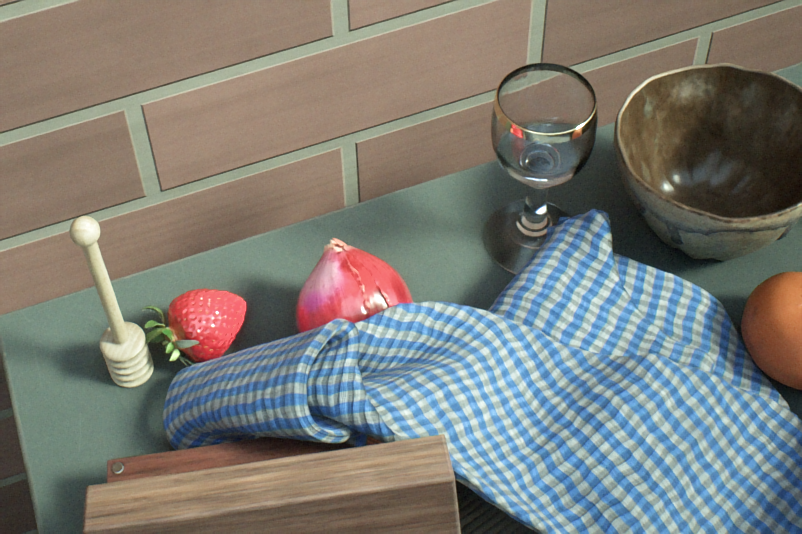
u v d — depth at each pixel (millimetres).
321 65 640
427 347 547
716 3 705
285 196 701
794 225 610
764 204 605
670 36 712
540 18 668
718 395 523
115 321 555
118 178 650
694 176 626
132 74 604
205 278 621
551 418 523
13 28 564
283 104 651
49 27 570
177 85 618
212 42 607
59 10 565
